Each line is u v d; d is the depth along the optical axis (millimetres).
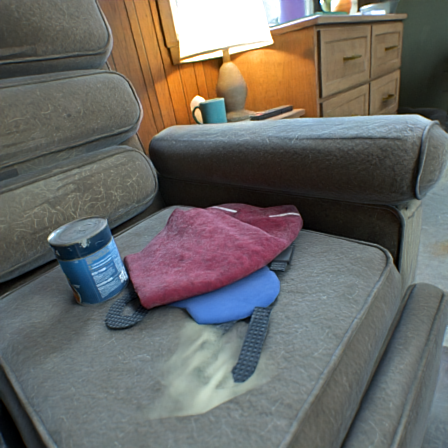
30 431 315
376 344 359
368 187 475
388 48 1503
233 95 1084
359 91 1361
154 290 426
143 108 1086
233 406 285
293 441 257
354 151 469
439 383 709
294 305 397
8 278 578
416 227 530
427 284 461
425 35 2433
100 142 707
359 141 469
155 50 1081
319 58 1061
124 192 702
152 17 1052
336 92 1218
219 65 1320
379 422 297
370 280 405
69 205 616
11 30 564
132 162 723
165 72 1127
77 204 628
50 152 619
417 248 571
